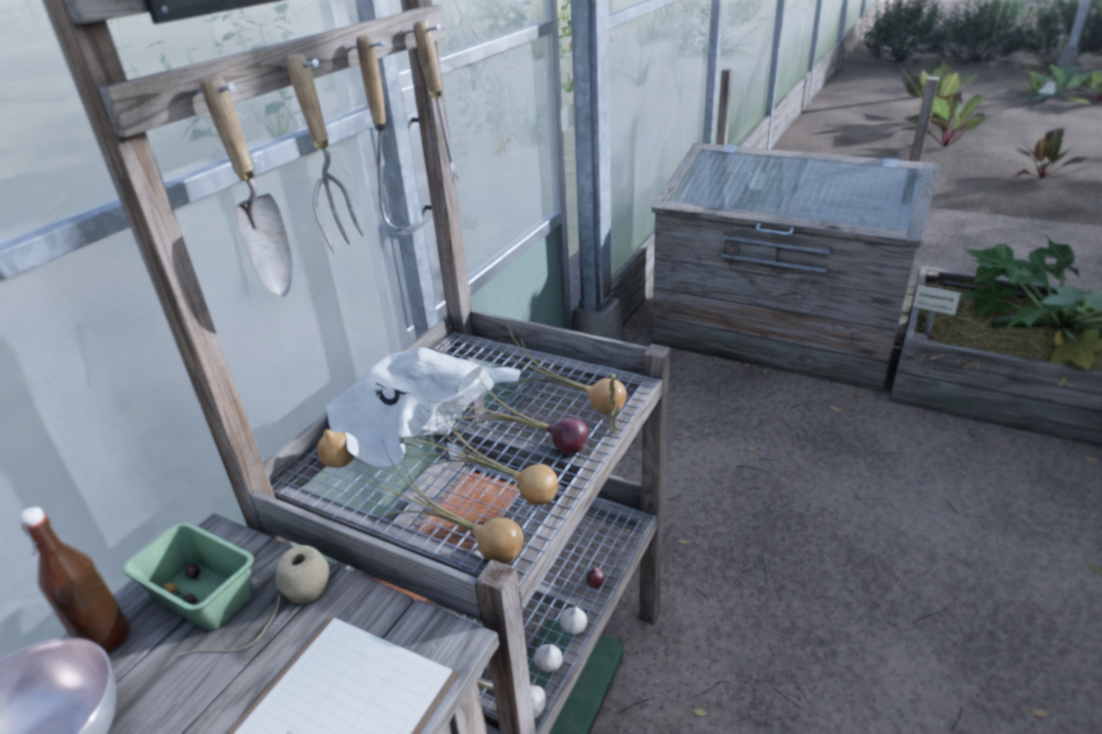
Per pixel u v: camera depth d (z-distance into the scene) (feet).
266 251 3.567
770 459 8.297
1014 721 5.611
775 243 8.833
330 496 8.191
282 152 4.644
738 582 6.869
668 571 7.024
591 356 5.415
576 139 8.683
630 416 4.734
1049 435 8.360
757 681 6.011
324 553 4.029
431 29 4.245
